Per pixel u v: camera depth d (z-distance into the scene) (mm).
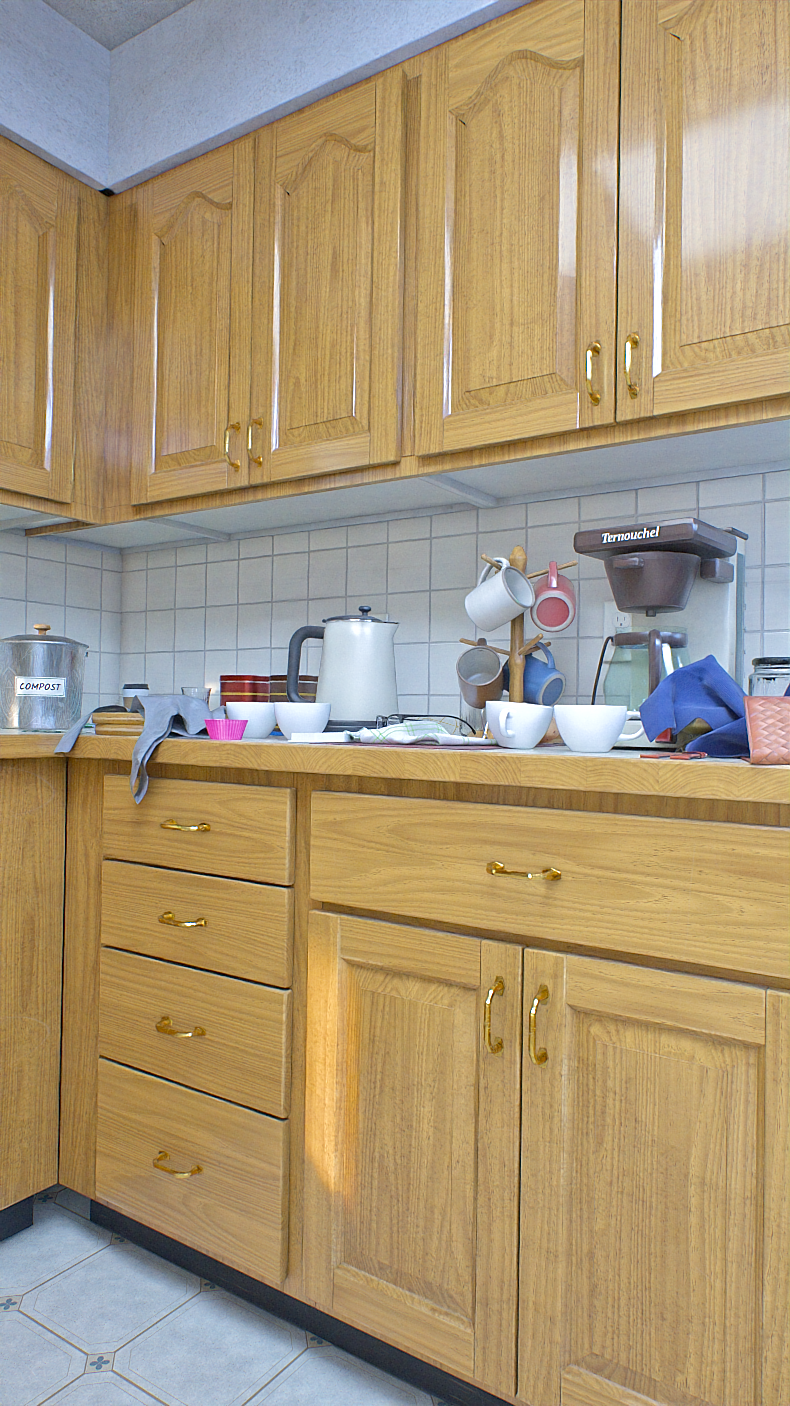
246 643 2215
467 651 1600
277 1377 1313
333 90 1714
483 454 1522
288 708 1469
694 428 1326
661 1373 1016
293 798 1344
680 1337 1005
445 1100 1179
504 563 1556
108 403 2069
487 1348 1135
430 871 1197
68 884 1652
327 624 1653
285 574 2150
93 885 1612
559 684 1637
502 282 1487
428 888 1198
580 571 1734
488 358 1499
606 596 1704
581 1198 1078
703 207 1307
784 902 953
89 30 1988
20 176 1874
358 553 2031
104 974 1559
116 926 1544
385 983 1240
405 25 1593
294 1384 1300
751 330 1266
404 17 1595
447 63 1553
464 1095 1169
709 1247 990
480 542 1857
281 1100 1331
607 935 1060
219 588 2271
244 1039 1375
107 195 2078
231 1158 1384
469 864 1164
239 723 1441
